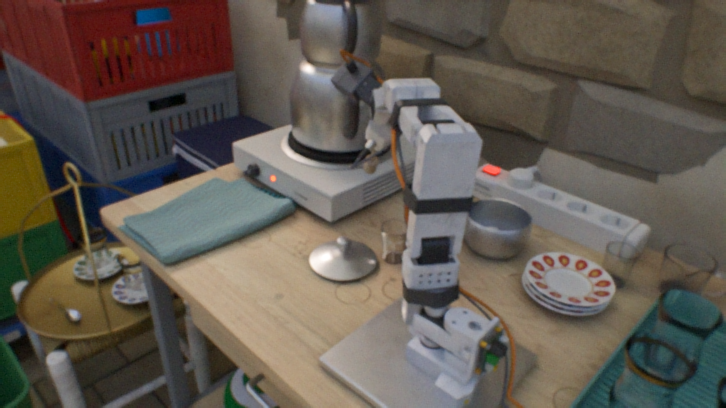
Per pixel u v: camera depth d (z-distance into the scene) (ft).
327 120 2.788
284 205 2.757
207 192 2.930
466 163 1.587
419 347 1.872
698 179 2.602
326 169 2.864
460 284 2.356
